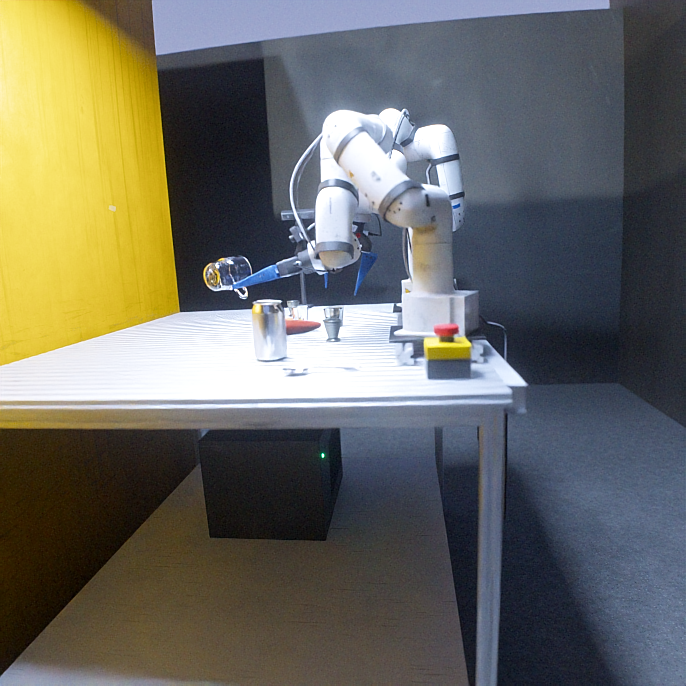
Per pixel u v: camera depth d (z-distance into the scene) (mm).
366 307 1807
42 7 1281
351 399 719
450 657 987
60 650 1043
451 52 3353
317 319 1556
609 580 1506
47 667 994
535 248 3515
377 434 2887
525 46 3283
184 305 3940
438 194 912
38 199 1281
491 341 3675
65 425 791
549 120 3349
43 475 1271
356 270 3712
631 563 1577
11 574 1141
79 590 1384
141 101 1810
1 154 1153
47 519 1276
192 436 2055
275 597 1203
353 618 1118
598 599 1427
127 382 865
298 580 1265
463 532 1837
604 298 3512
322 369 885
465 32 3317
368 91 3472
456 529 1861
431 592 1190
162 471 1904
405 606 1147
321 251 1049
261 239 3764
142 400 759
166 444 1945
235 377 870
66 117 1392
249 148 3653
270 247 3766
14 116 1193
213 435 1468
